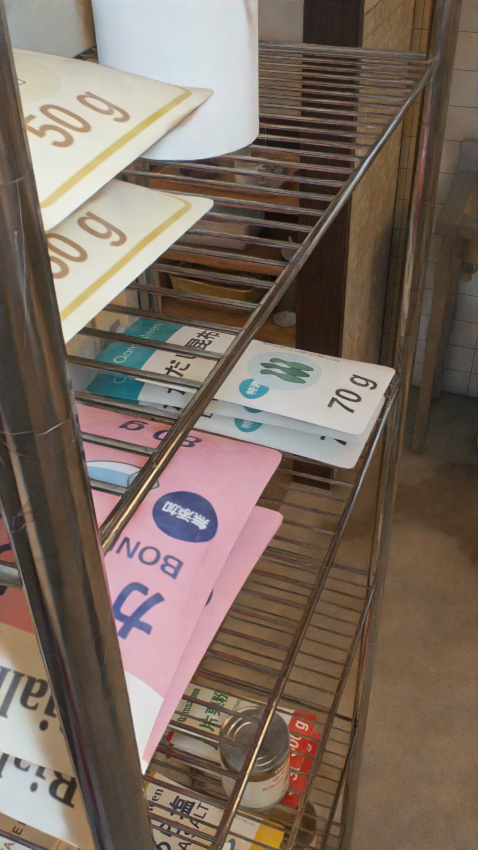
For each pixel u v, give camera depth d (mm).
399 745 1873
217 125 514
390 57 708
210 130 514
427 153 757
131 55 489
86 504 220
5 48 152
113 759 286
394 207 2613
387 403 879
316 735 1252
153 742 536
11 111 156
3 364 182
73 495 214
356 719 1330
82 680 256
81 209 365
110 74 366
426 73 666
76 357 344
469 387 2907
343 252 2054
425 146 754
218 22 479
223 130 518
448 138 2432
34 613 239
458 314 2756
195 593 548
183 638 525
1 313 175
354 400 793
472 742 1875
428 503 2498
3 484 207
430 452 2688
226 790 880
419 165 767
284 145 2629
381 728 1908
